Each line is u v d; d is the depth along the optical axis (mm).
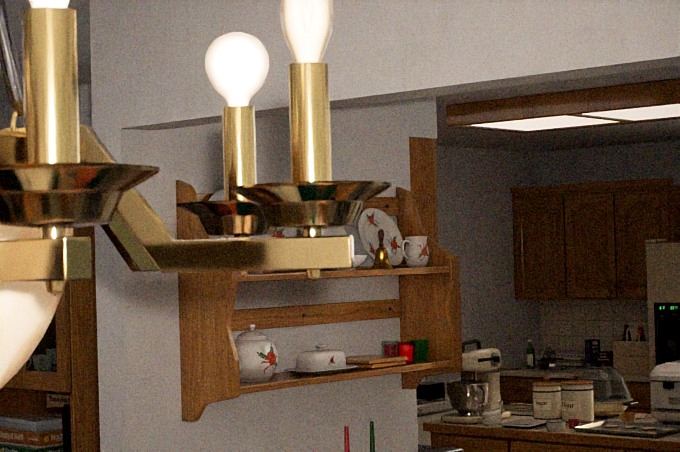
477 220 9231
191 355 3581
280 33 3108
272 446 3867
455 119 6422
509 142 8822
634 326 8604
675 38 2442
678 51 2438
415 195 4600
